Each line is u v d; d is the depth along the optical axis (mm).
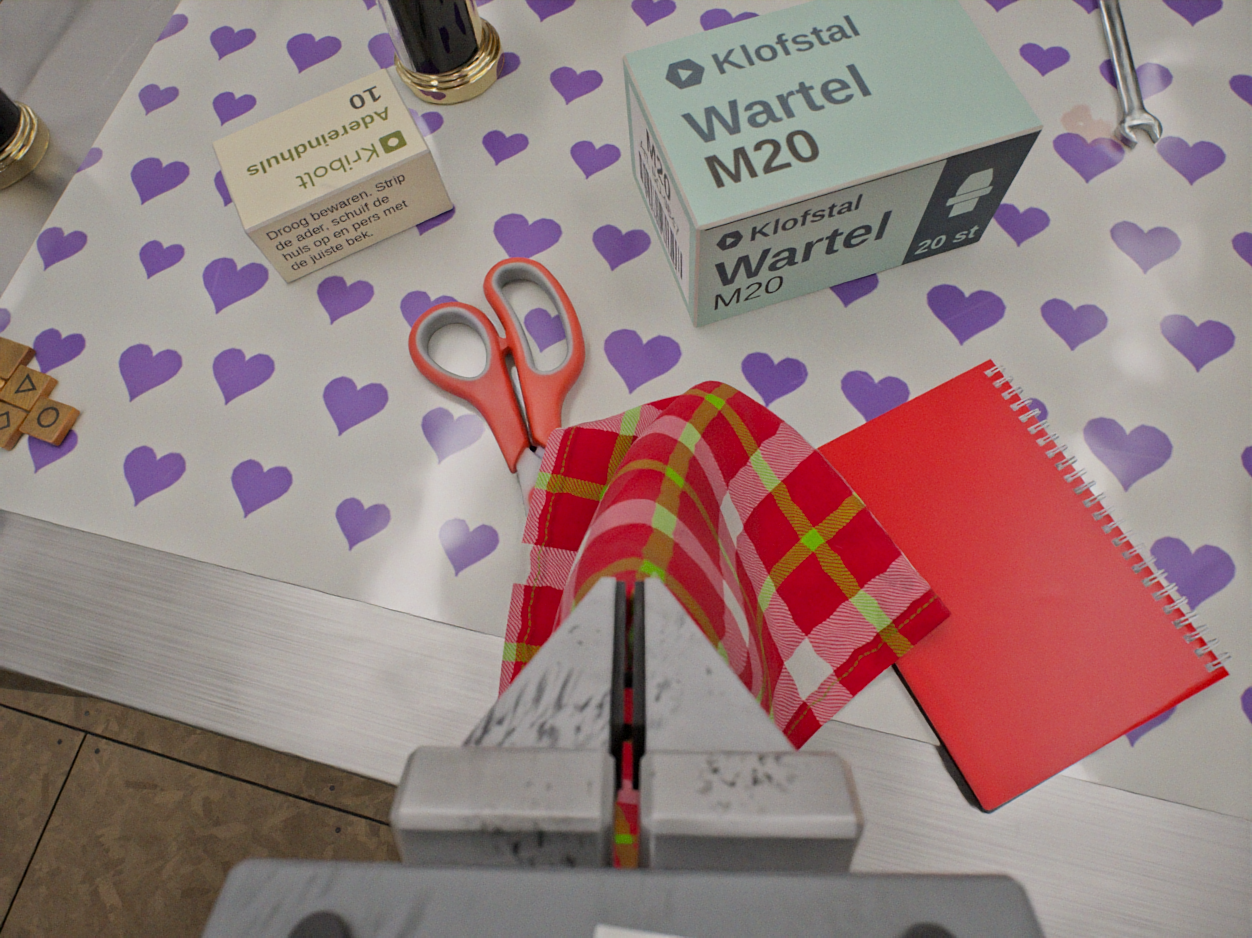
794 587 293
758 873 85
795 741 276
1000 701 276
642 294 354
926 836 270
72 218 396
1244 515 299
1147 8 394
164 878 1072
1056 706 273
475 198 381
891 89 296
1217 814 265
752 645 211
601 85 401
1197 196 352
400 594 313
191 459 341
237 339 362
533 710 111
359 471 333
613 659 124
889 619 286
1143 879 260
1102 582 285
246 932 79
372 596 313
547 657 121
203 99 419
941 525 299
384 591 313
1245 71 376
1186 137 364
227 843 1083
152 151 408
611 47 410
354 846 1070
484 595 310
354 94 356
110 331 369
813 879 84
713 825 92
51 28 452
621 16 418
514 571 313
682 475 234
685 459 245
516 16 423
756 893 83
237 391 352
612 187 377
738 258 305
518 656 292
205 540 327
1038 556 291
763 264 314
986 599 288
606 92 399
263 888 83
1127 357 326
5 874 1088
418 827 92
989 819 270
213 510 332
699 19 413
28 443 350
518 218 374
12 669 315
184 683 308
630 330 348
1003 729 273
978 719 275
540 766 98
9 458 348
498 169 386
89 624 319
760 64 306
